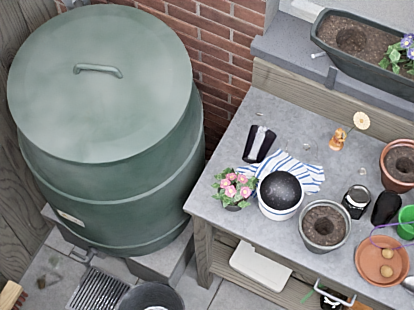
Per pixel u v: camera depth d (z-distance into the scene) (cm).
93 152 189.8
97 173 195.1
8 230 263.9
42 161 200.3
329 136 224.1
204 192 217.0
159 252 264.8
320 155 221.4
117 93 195.4
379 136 221.0
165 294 275.9
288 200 202.4
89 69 195.2
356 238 209.9
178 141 202.3
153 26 206.2
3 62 212.8
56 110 194.2
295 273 268.7
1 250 265.6
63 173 198.9
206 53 236.5
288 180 203.1
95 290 292.6
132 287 268.7
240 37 218.5
